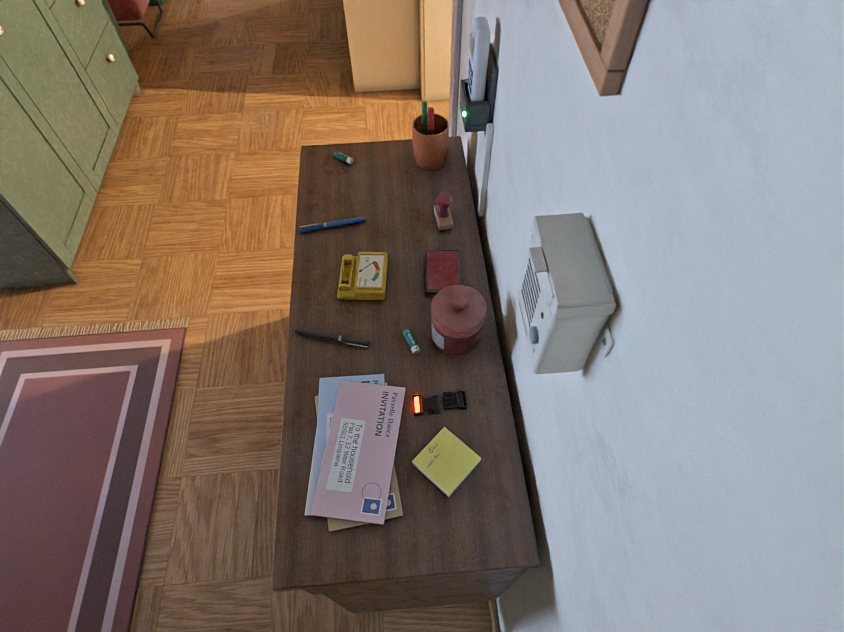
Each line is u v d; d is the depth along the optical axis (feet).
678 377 1.180
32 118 5.965
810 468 0.806
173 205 7.400
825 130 0.731
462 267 3.414
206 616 4.657
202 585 4.791
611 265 1.508
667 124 1.146
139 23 9.349
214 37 9.732
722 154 0.963
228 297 6.532
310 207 3.717
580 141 1.680
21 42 5.907
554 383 2.193
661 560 1.332
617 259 1.463
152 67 9.226
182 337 6.203
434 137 3.651
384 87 8.758
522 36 2.286
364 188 3.816
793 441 0.837
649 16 1.188
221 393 5.826
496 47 2.832
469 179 4.221
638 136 1.284
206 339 6.205
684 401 1.162
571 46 1.697
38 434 5.567
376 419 2.804
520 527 2.546
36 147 6.025
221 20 10.051
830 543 0.777
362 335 3.141
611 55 1.283
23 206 5.715
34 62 6.101
